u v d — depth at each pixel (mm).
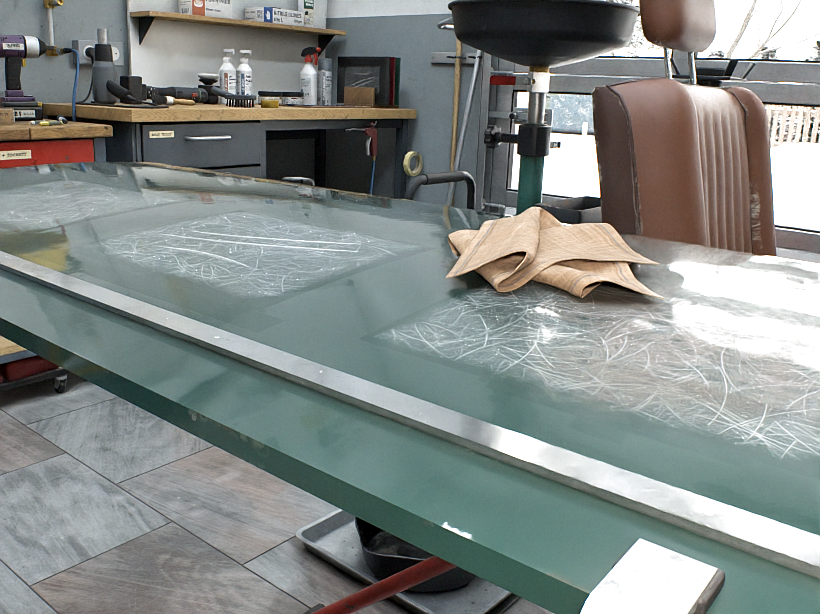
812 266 572
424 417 307
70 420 2271
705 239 1167
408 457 290
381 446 298
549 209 1601
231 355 376
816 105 2351
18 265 525
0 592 1490
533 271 459
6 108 2380
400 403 320
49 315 447
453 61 3212
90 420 2278
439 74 3288
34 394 2445
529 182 1727
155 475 1978
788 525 236
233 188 826
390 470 283
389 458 290
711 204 1291
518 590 237
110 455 2071
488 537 246
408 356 370
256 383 352
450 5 1616
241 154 2693
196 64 3105
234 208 698
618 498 253
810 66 2336
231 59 3061
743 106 1434
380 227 627
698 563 219
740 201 1405
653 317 408
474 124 3224
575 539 242
